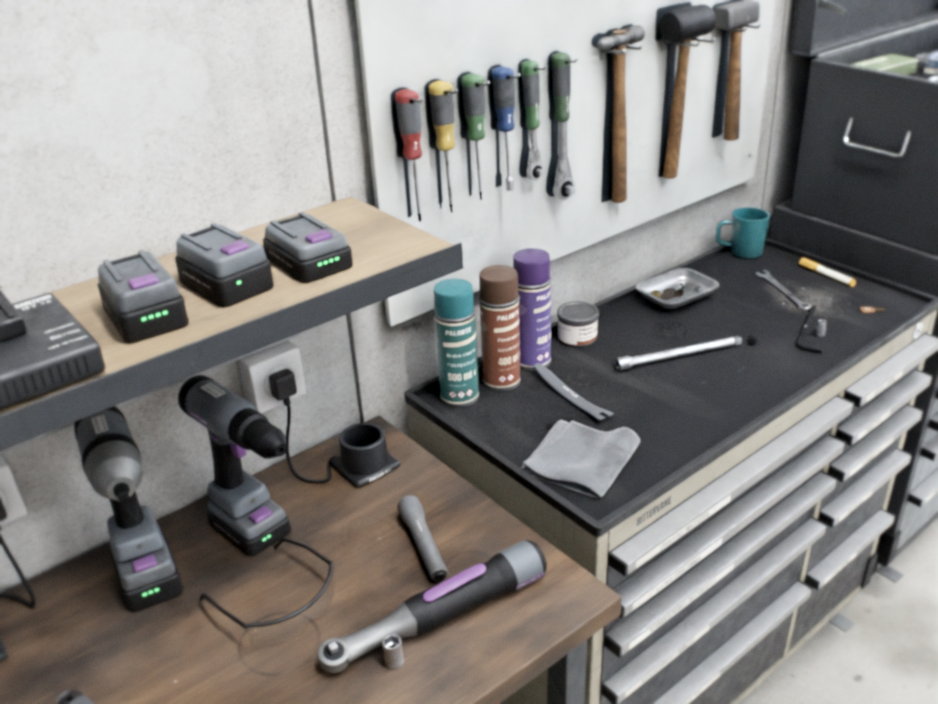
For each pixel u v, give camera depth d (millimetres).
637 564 1268
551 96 1502
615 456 1337
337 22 1233
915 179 1791
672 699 1585
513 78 1391
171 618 1163
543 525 1333
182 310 1005
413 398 1516
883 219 1878
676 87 1658
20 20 980
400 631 1093
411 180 1382
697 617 1527
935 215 1784
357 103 1303
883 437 1750
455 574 1212
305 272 1091
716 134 1838
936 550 2428
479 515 1314
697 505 1351
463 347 1448
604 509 1267
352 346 1481
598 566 1264
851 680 2077
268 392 1336
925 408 1943
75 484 1243
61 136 1057
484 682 1055
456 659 1087
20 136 1027
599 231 1715
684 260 1988
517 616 1142
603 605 1151
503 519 1304
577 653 1229
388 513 1327
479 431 1444
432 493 1362
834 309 1738
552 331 1712
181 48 1109
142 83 1095
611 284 1851
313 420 1478
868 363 1617
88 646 1126
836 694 2046
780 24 1889
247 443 1141
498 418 1473
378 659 1092
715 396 1498
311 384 1447
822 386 1514
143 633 1142
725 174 1913
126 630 1148
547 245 1636
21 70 1001
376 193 1354
